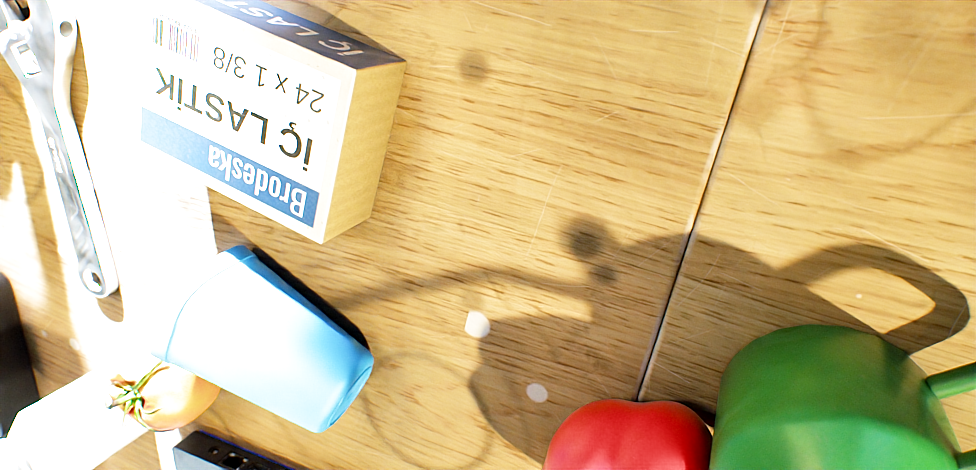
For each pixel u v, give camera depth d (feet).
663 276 0.854
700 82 0.747
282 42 0.806
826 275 0.769
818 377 0.675
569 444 0.818
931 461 0.587
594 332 0.928
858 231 0.737
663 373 0.907
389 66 0.849
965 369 0.696
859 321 0.773
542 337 0.968
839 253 0.754
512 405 1.041
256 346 0.986
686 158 0.785
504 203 0.911
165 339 1.008
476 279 0.978
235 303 1.001
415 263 1.015
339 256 1.075
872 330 0.771
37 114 1.259
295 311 1.049
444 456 1.148
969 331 0.728
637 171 0.816
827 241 0.755
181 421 1.188
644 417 0.814
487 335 1.009
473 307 1.000
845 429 0.608
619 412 0.838
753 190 0.767
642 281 0.869
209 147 0.923
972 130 0.659
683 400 0.910
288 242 1.111
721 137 0.767
